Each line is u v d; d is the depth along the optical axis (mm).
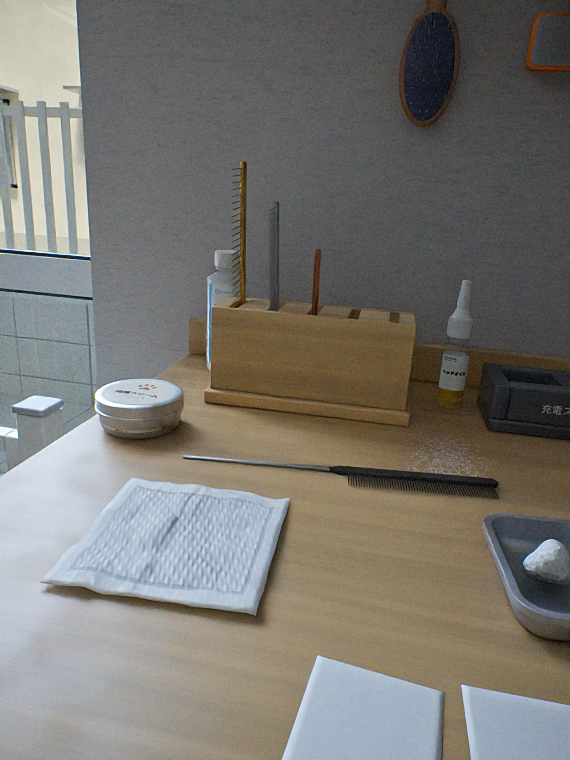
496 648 231
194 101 563
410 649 227
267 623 237
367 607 250
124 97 577
